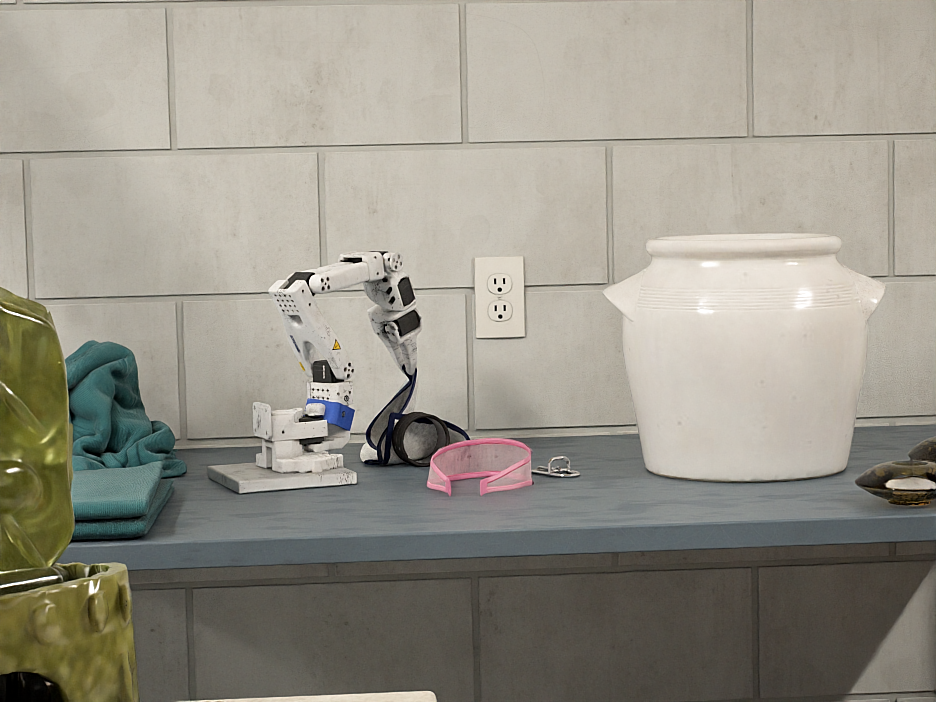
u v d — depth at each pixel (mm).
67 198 2842
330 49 2853
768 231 2923
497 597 2938
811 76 2909
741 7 2893
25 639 932
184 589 2901
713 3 2889
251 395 2885
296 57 2850
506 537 2169
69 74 2827
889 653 2991
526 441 2871
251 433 2890
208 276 2866
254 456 2779
